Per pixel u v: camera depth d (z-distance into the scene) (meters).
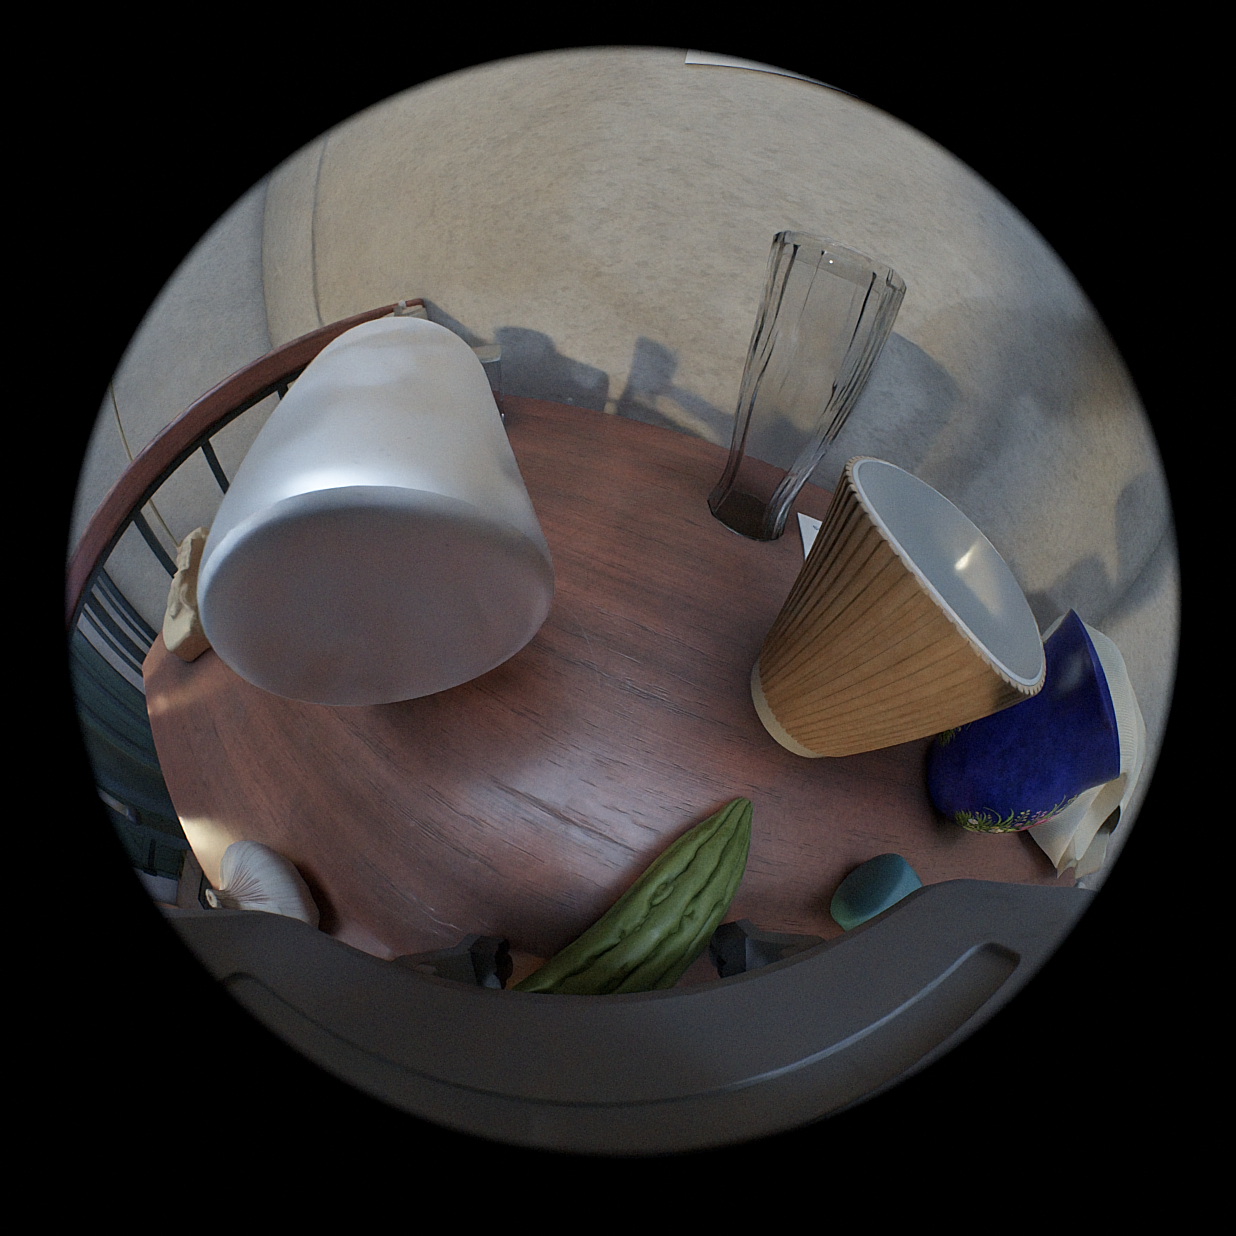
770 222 0.135
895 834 0.108
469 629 0.084
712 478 0.276
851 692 0.084
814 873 0.100
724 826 0.098
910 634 0.060
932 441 0.209
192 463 0.309
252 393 0.145
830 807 0.120
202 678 0.098
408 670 0.088
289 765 0.096
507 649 0.099
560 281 0.240
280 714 0.109
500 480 0.061
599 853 0.105
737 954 0.061
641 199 0.149
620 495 0.241
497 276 0.245
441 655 0.089
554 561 0.193
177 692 0.081
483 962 0.057
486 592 0.072
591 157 0.112
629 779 0.125
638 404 0.329
